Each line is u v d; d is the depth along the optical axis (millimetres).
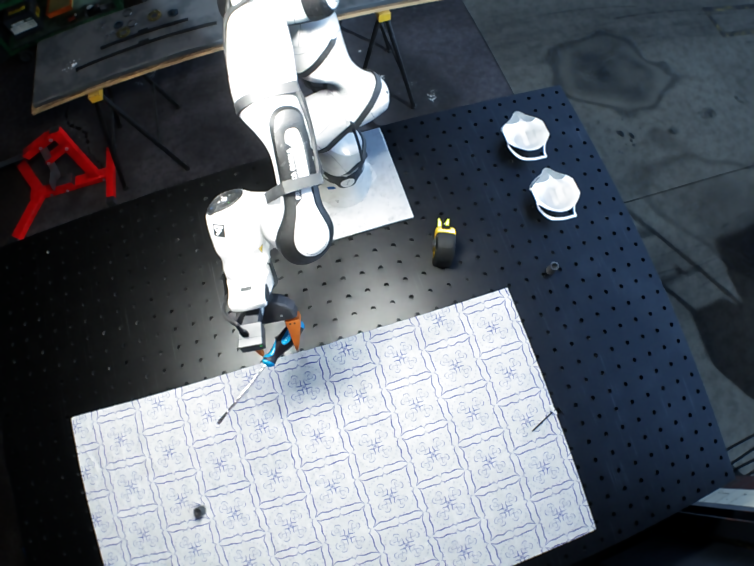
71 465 1177
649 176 2491
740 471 2009
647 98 2657
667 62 2756
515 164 1458
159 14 1867
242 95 767
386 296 1330
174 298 1324
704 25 2888
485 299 1328
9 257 1360
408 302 1325
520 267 1357
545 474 1186
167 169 2483
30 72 2728
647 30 2838
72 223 1395
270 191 837
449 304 1324
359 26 2786
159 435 1209
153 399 1238
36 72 1793
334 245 1387
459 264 1371
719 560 1209
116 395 1240
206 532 1137
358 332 1312
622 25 2841
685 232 2391
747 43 2859
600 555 1916
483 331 1301
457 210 1422
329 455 1202
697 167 2517
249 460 1195
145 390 1246
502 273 1351
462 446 1210
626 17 2868
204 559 1115
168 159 2502
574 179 1445
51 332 1290
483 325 1306
